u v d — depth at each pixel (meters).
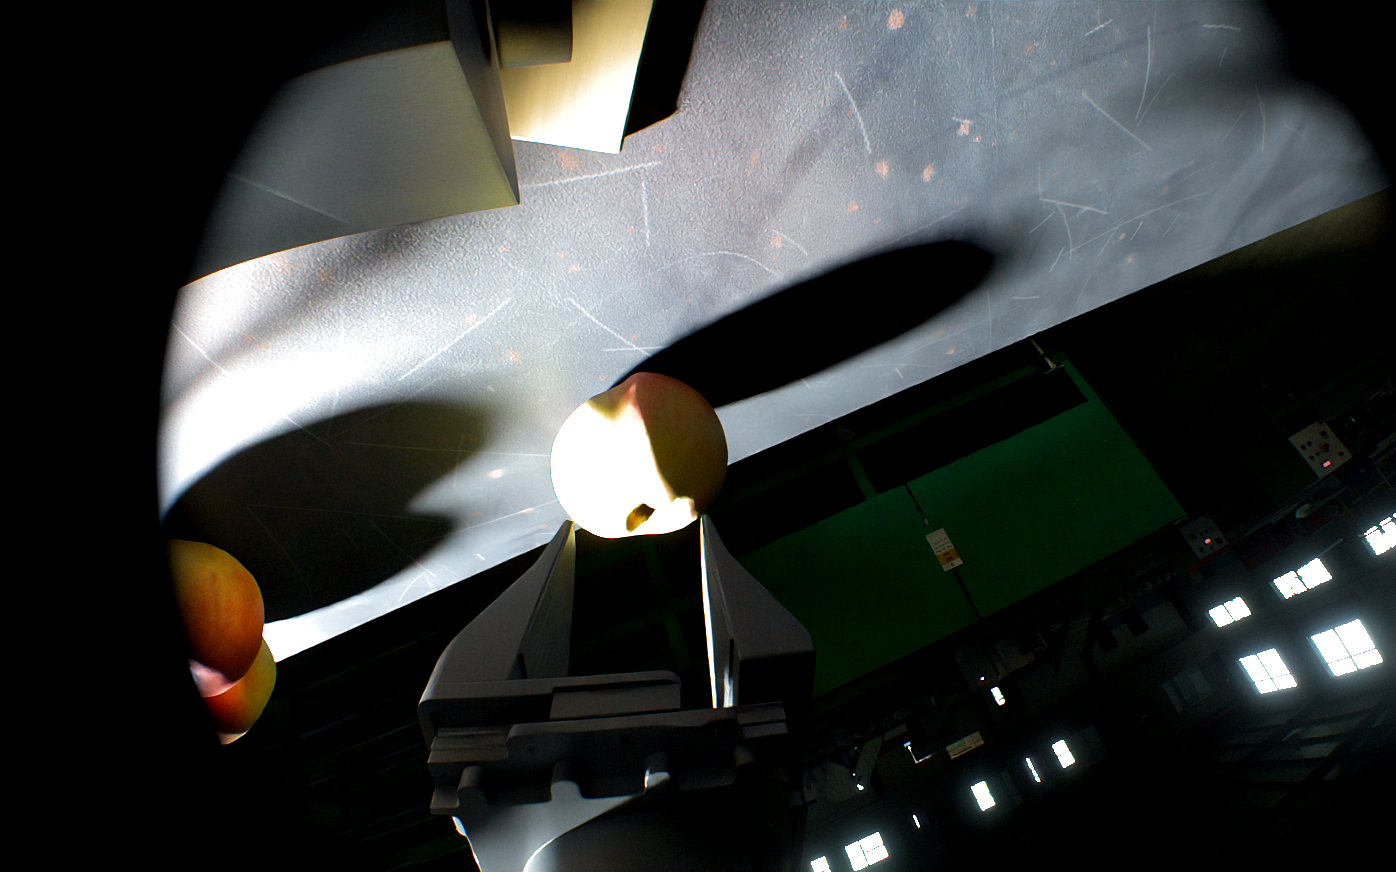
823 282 0.284
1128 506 1.790
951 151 0.247
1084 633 6.538
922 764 27.850
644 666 2.170
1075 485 1.845
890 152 0.235
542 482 0.325
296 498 0.252
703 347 0.288
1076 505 1.813
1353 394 3.490
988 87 0.225
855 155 0.230
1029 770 31.051
